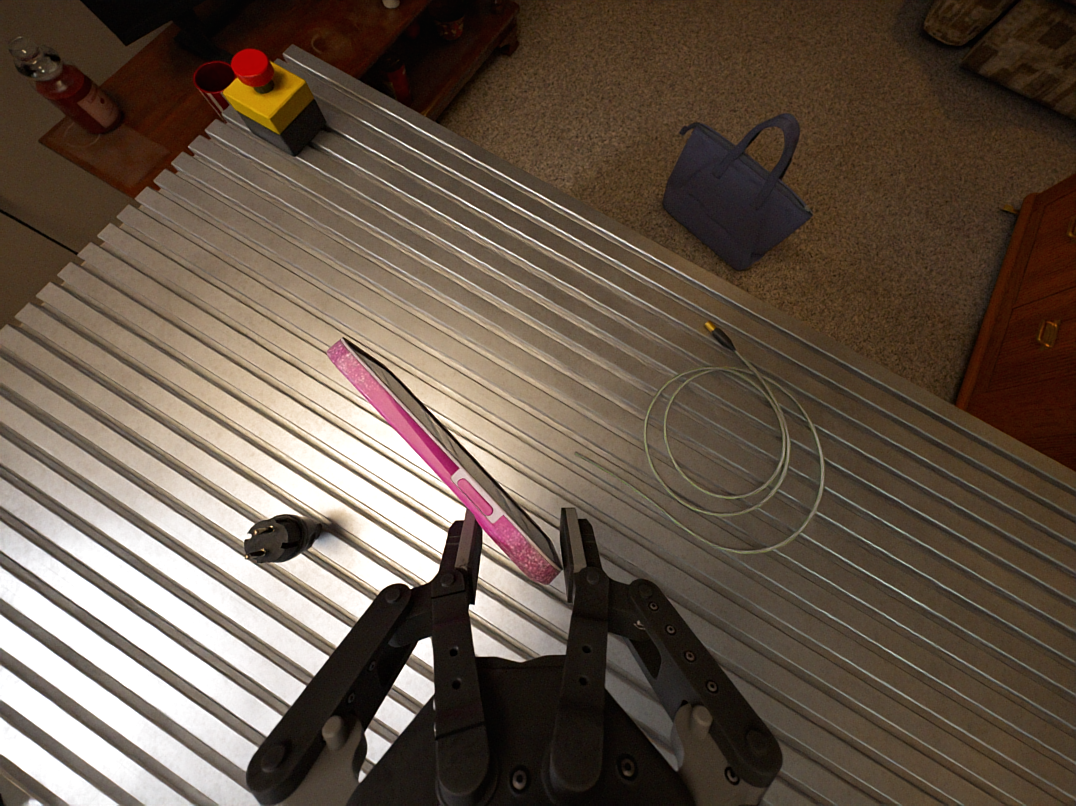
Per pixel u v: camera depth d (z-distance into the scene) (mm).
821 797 375
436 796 88
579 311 461
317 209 472
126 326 440
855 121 1466
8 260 929
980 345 1215
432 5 1222
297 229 465
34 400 406
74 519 390
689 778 96
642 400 440
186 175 484
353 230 468
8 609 369
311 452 409
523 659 377
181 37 896
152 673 358
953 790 371
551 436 426
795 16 1570
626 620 137
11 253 927
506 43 1392
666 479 422
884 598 407
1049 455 1084
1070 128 1515
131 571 376
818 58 1526
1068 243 1149
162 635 365
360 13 954
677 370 451
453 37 1253
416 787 89
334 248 462
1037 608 413
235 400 417
